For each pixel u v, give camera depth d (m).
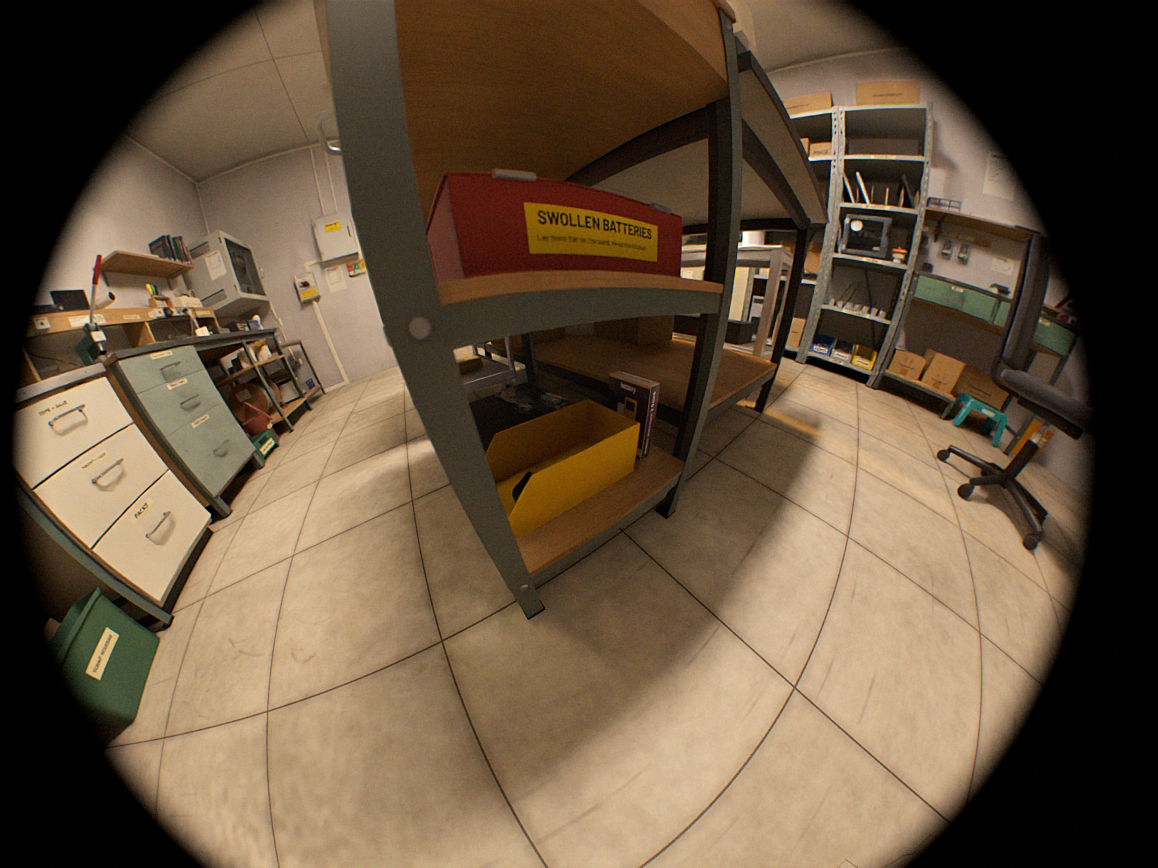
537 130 0.184
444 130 0.155
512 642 0.317
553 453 0.458
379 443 0.907
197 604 0.276
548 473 0.291
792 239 1.202
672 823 0.105
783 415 0.775
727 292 0.225
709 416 0.468
